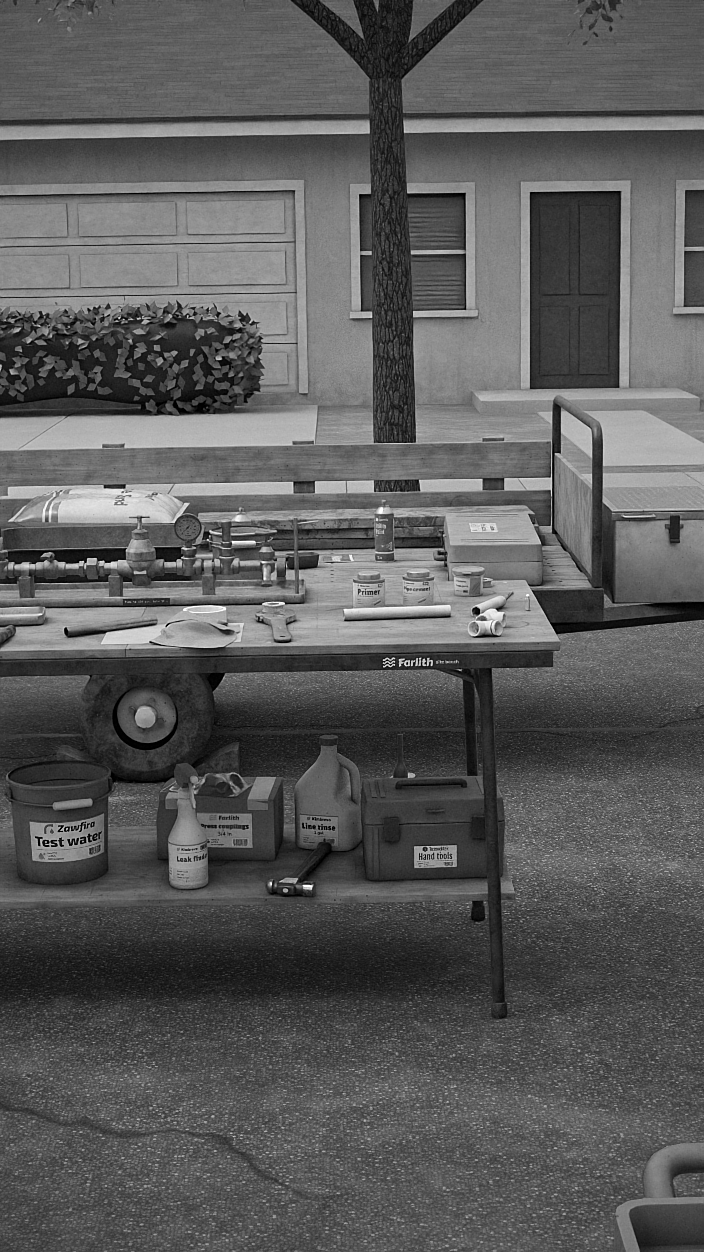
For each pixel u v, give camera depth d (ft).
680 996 14.667
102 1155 12.236
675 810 19.431
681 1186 11.715
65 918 16.579
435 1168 12.003
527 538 20.666
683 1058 13.555
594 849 18.236
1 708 24.144
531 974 15.161
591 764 21.177
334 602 15.215
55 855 14.609
